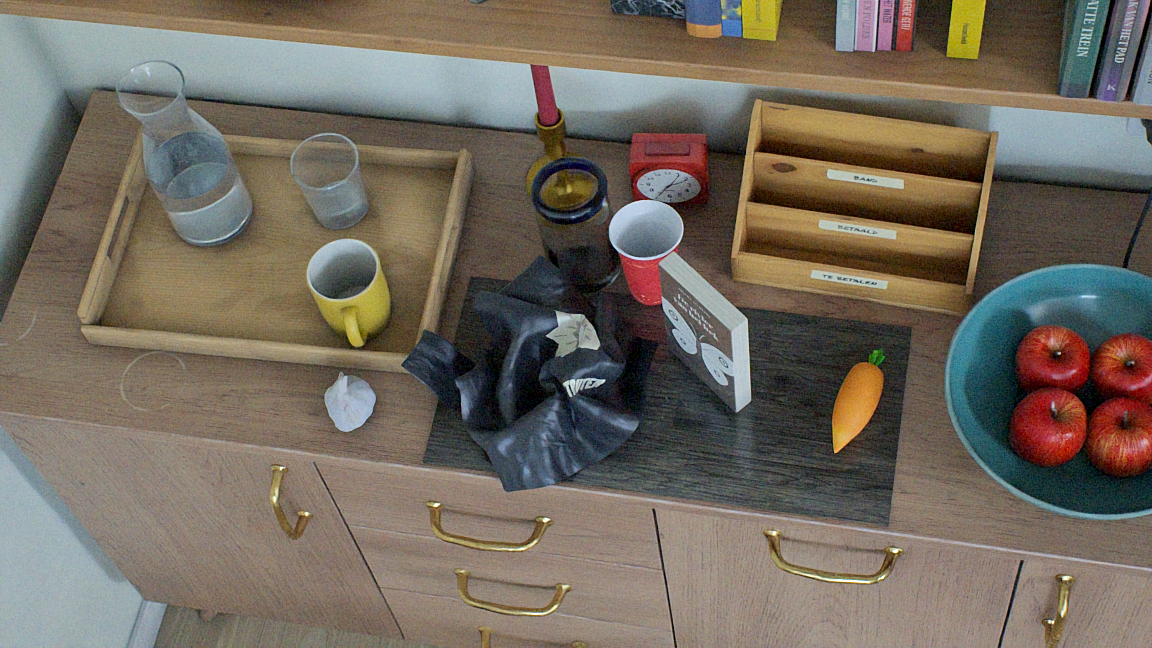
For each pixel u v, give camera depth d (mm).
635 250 2043
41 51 2262
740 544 2016
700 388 1990
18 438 2163
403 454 1990
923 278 2023
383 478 2053
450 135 2202
